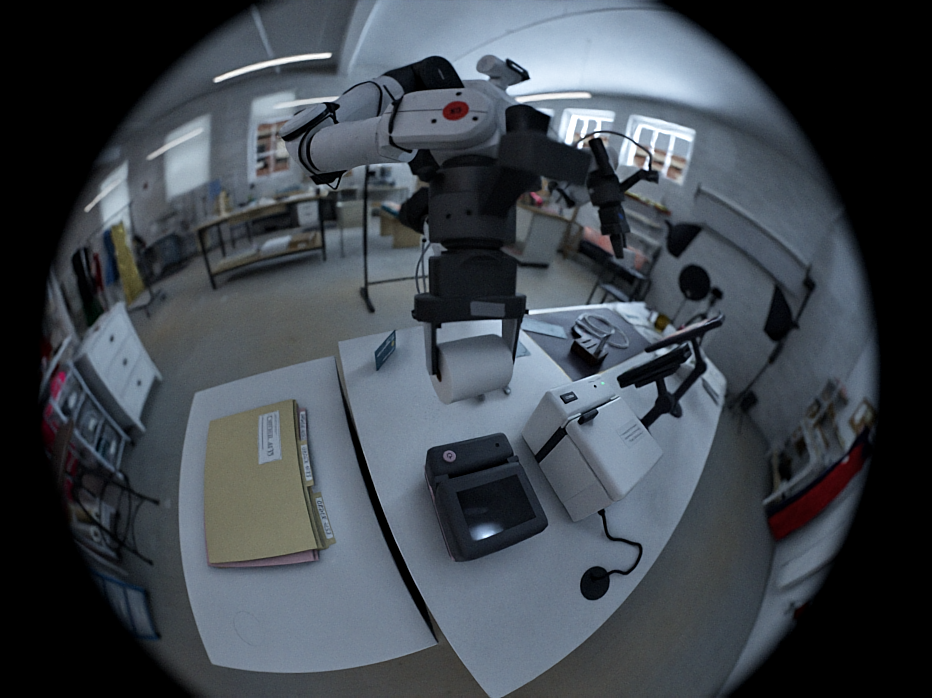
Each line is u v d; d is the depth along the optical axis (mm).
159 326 1356
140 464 525
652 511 336
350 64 1691
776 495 734
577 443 304
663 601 588
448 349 256
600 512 308
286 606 178
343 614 199
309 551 248
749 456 1362
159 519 424
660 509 338
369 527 307
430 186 186
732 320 2121
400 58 1990
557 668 433
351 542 284
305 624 168
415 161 499
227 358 1318
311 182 3841
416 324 1918
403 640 189
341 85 2296
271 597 178
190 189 2015
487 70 261
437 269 208
